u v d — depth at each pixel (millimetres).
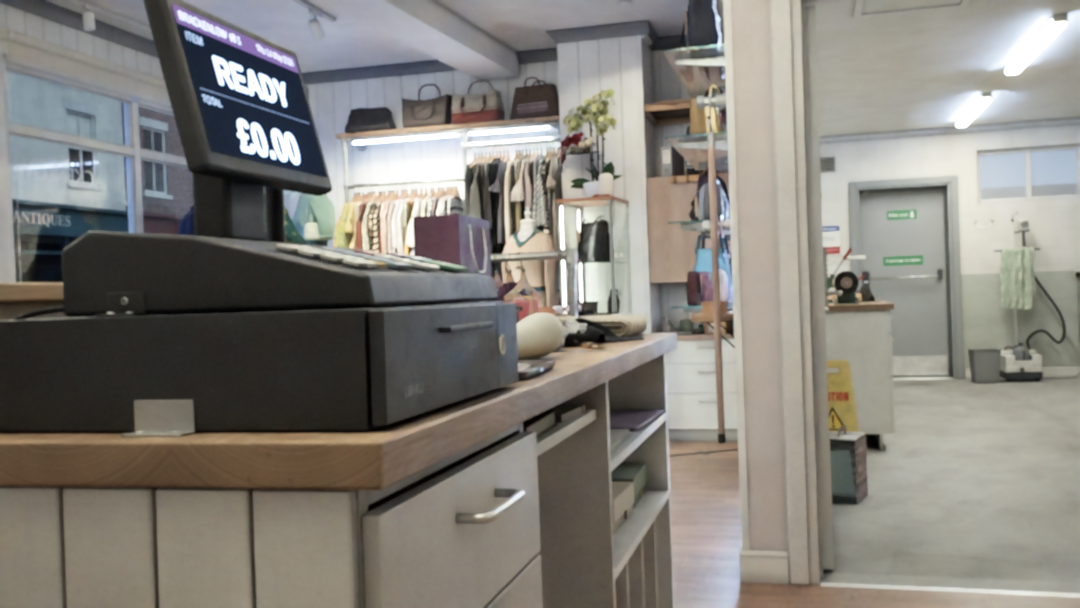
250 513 852
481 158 7225
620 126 6824
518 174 6938
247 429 891
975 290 10580
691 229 4361
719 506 4838
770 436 3566
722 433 3673
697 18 4233
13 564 909
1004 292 10173
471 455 1311
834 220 10925
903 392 9523
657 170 7251
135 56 6718
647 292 6794
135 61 6716
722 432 3673
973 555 3839
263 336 885
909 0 5735
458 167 7636
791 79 3507
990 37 6721
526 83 7493
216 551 857
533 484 1291
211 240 923
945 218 10799
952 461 5828
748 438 3586
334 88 7884
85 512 889
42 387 945
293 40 6906
